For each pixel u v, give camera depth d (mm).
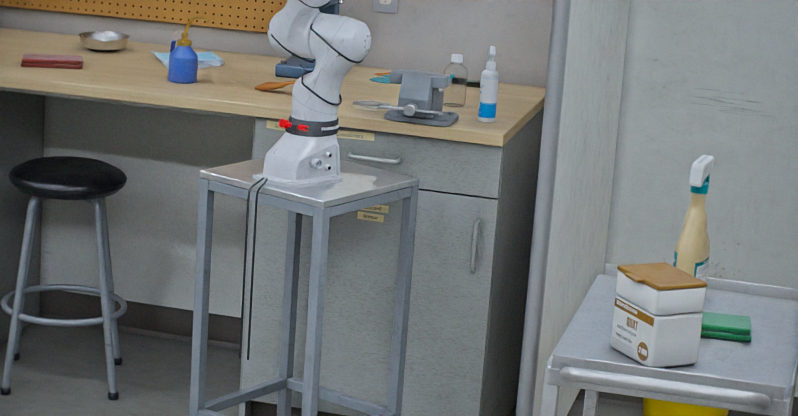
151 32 5716
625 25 5305
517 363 5493
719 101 5348
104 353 5729
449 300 4932
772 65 5289
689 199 5431
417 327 4969
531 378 4432
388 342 4998
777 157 5343
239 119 5699
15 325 5285
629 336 3225
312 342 4484
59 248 5939
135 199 5839
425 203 4889
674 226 5459
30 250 5485
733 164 5378
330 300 5011
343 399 4916
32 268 5908
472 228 4874
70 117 5831
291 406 5105
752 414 5526
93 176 5241
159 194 5816
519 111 5080
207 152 5747
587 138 4816
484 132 4785
